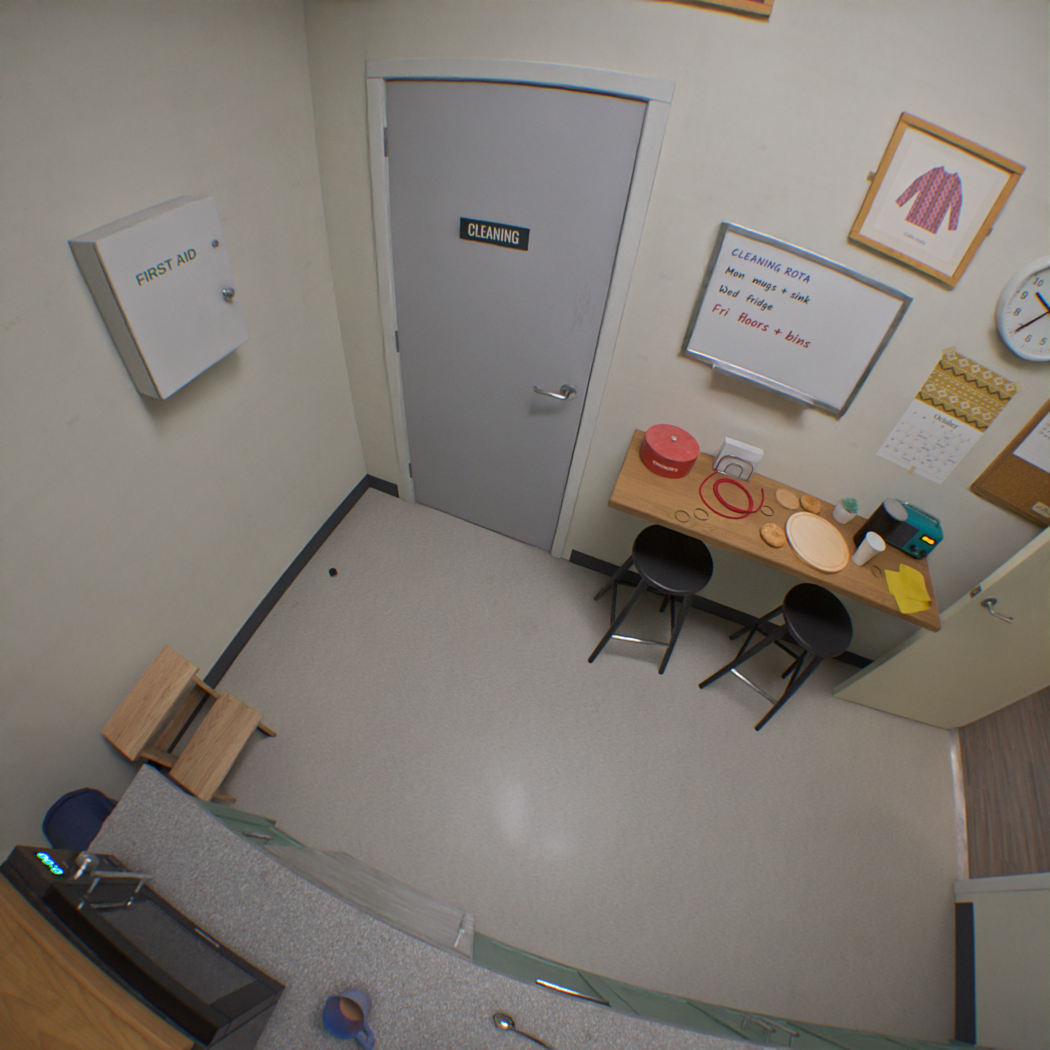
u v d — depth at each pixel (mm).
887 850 1587
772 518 1500
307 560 2280
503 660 2084
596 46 843
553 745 1861
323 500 2252
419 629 2134
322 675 1931
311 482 2102
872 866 1545
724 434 1591
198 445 1373
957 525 1400
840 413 1325
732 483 1586
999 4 471
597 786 1765
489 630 2171
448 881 1477
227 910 686
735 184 995
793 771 1836
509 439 2007
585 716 1954
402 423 2151
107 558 1134
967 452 1205
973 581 1524
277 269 1388
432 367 1861
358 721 1828
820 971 1280
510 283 1469
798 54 704
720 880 1534
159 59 673
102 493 1060
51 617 975
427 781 1712
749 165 944
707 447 1660
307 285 1564
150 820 759
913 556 1467
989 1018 989
